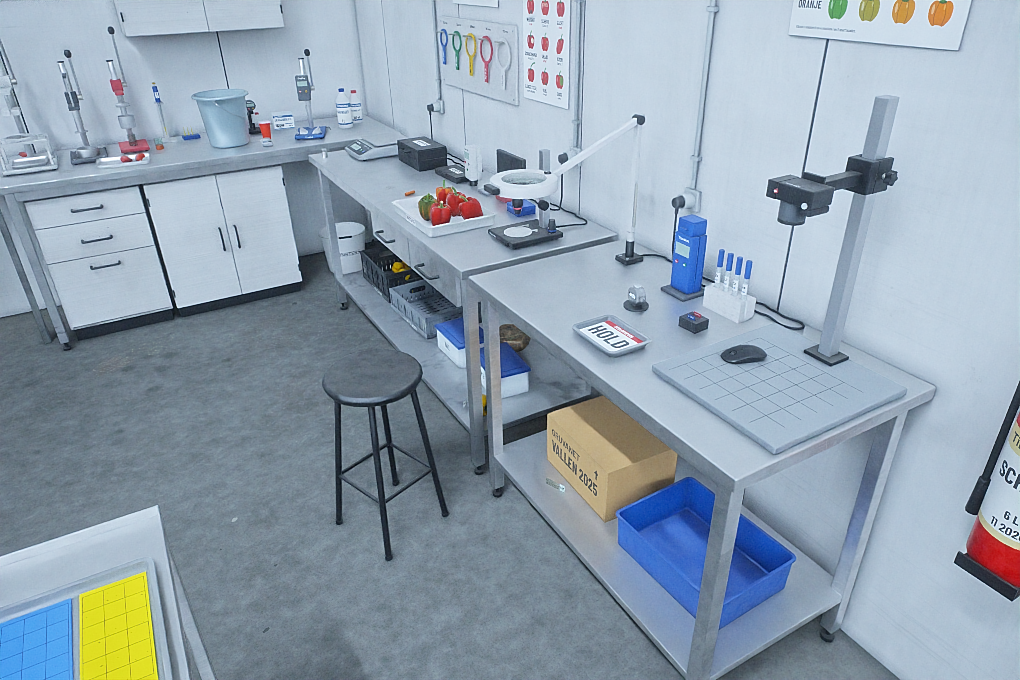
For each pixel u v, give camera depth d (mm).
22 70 3592
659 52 2099
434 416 3056
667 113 2136
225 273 3926
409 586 2232
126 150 3697
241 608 2169
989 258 1429
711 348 1731
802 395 1541
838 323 1625
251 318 3931
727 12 1843
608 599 2171
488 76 3016
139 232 3619
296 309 4021
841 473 1907
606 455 2160
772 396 1540
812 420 1458
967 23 1353
